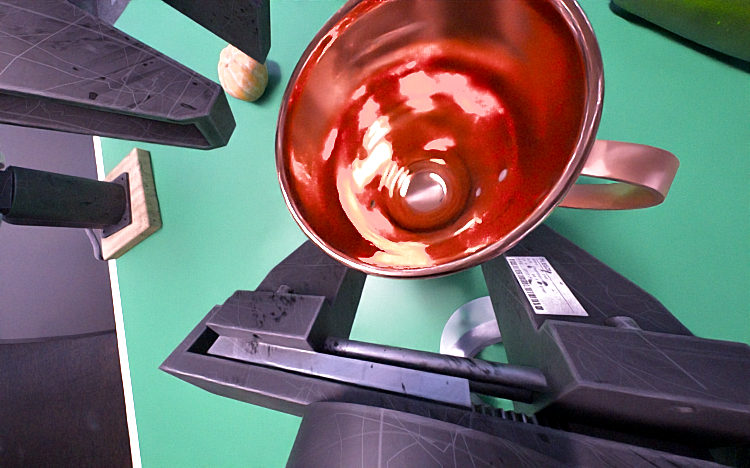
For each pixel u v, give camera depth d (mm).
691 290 123
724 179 121
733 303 117
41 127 57
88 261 762
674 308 125
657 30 134
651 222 130
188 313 280
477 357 159
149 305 312
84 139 742
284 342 54
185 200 297
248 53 82
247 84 225
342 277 74
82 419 2106
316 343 55
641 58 136
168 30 339
